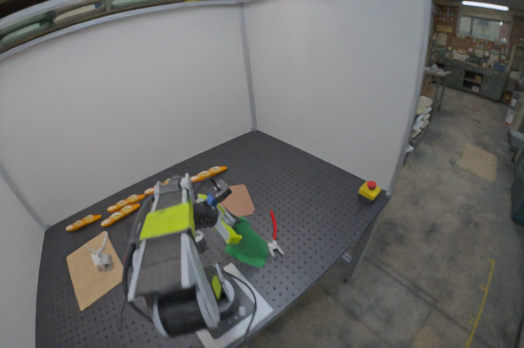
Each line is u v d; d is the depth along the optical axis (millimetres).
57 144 724
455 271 1065
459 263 1102
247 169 1054
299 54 879
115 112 855
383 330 910
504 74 3645
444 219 1455
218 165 1111
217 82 1128
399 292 1077
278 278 574
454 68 4586
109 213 863
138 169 1035
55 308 462
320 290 1207
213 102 1165
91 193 906
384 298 1071
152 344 417
